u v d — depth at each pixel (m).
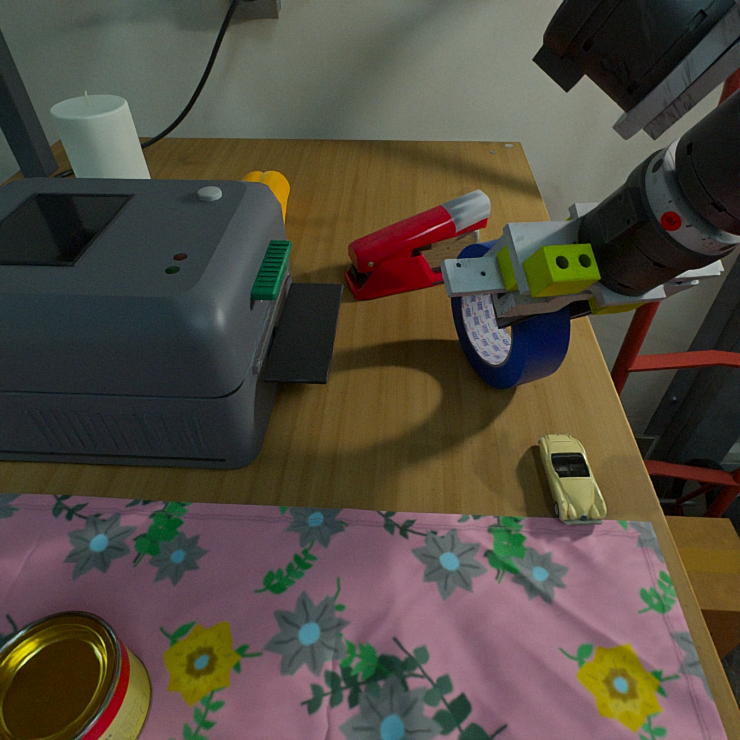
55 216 0.372
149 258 0.332
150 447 0.366
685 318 1.139
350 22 0.799
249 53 0.835
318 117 0.896
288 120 0.901
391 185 0.740
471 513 0.364
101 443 0.366
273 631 0.308
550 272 0.263
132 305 0.301
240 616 0.314
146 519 0.362
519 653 0.298
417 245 0.521
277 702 0.282
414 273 0.540
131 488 0.381
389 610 0.316
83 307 0.301
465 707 0.279
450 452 0.402
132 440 0.361
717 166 0.217
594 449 0.403
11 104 0.697
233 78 0.861
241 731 0.272
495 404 0.437
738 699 1.054
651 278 0.278
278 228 0.423
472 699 0.282
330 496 0.375
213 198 0.389
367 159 0.806
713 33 0.185
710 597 0.952
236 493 0.377
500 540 0.348
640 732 0.271
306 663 0.295
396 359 0.478
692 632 0.307
